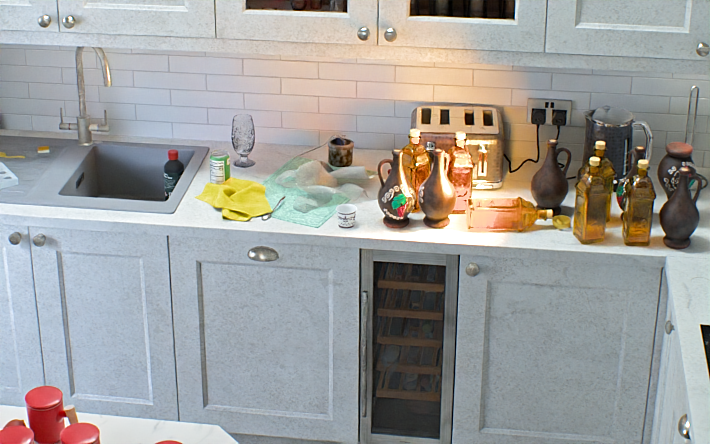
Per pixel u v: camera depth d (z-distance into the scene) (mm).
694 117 4350
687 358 3480
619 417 4250
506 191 4394
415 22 4146
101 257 4331
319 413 4435
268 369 4398
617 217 4214
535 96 4535
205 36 4276
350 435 4440
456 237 4110
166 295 4338
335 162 4562
